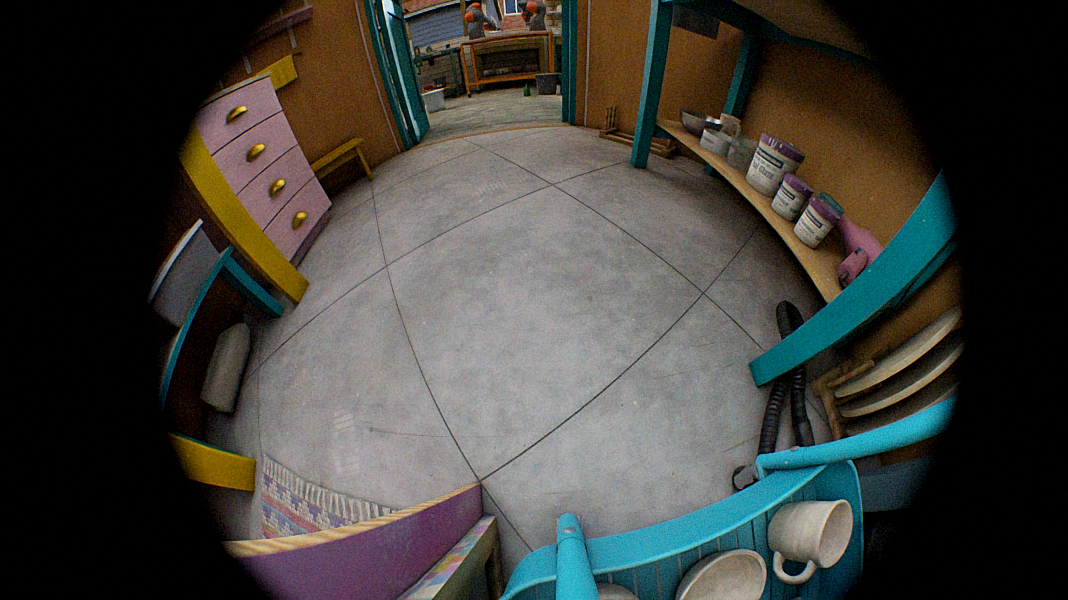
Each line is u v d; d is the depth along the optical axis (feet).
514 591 0.339
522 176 2.675
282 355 1.332
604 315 1.561
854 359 1.161
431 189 2.646
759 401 1.165
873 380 0.538
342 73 1.884
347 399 1.198
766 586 0.326
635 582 0.670
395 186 2.852
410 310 1.603
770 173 1.157
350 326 1.523
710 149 1.705
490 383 1.315
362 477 0.931
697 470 0.993
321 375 1.274
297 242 1.889
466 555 0.448
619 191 2.451
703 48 1.767
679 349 1.408
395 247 2.023
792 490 0.406
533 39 6.991
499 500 0.955
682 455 1.051
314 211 2.128
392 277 1.798
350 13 1.114
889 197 0.616
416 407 1.215
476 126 4.382
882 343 0.852
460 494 0.699
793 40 0.700
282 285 1.437
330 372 1.295
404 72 2.992
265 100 0.777
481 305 1.618
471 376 1.336
